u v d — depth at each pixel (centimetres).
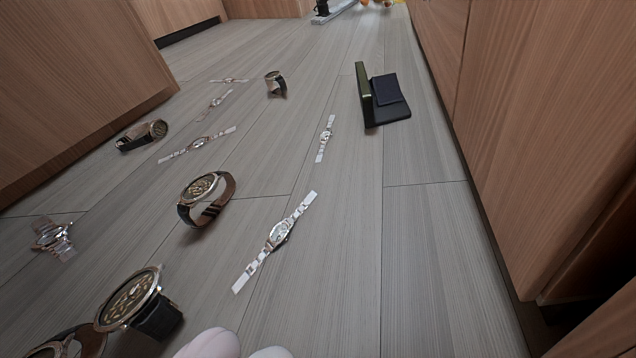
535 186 15.3
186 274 24.1
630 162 9.9
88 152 38.6
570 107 12.2
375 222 28.9
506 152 19.1
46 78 33.1
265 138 41.7
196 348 12.8
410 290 23.1
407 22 110.8
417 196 32.0
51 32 33.7
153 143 40.5
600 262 14.6
